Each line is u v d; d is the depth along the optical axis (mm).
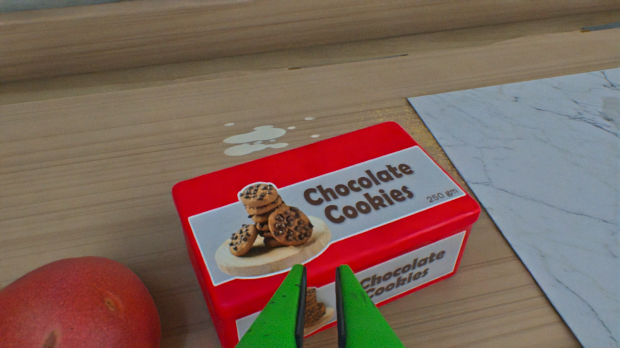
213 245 214
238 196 236
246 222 224
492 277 262
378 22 568
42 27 484
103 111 370
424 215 228
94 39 503
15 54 494
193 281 259
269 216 227
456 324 242
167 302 250
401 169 251
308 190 239
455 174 319
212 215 227
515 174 318
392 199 235
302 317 140
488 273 264
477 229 286
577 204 299
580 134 348
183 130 353
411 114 369
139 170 322
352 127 357
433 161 255
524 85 394
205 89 392
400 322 242
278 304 143
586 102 377
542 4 607
